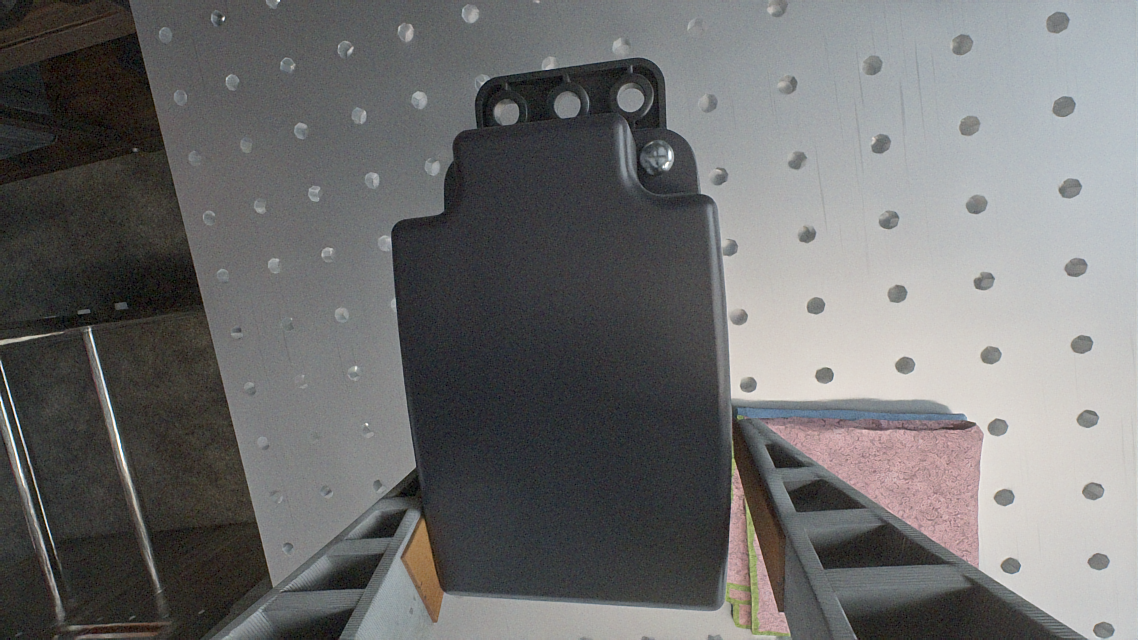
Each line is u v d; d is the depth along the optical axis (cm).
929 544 7.1
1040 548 34.7
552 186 7.9
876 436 32.8
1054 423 33.6
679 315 7.9
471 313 8.5
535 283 8.2
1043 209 32.2
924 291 34.0
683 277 7.8
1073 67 30.9
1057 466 33.9
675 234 7.7
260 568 120.5
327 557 9.2
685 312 7.9
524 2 36.2
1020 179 32.2
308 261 42.0
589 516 9.0
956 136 32.5
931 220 33.4
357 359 42.3
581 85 11.8
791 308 35.6
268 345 43.7
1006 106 31.8
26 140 128.6
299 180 41.2
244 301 43.6
